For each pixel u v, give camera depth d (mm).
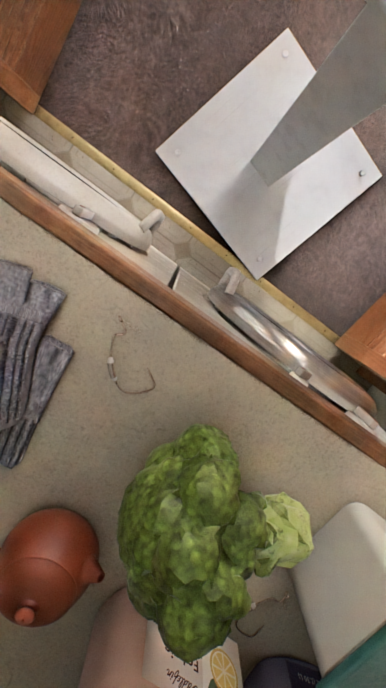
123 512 256
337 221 1173
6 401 296
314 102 593
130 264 299
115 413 327
